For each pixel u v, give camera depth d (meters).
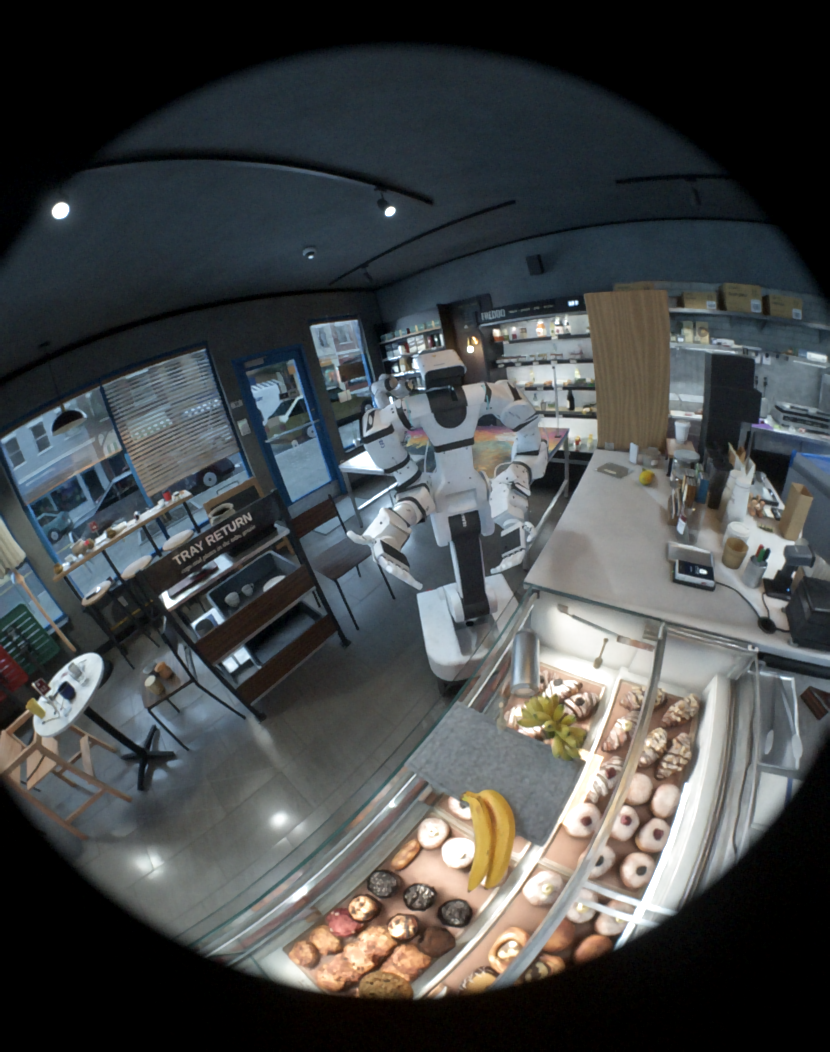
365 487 4.470
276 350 3.219
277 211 1.278
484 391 0.872
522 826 0.370
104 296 1.241
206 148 0.557
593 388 2.546
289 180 1.002
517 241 2.524
